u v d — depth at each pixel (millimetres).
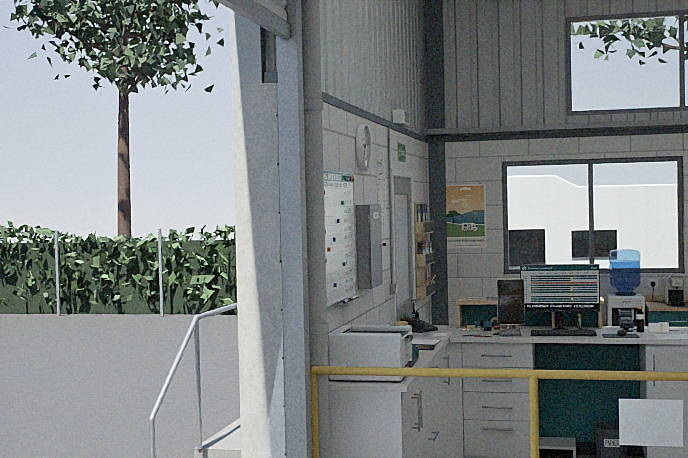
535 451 4521
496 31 9025
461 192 9075
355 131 6106
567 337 6420
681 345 6232
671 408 4422
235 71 4508
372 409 4876
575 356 6965
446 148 9095
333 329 5462
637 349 6866
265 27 4170
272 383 4518
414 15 8919
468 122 9090
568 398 6986
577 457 6890
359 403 4890
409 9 8621
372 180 6613
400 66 8154
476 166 9039
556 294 6735
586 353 6946
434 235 9143
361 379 4967
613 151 8756
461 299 7100
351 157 5986
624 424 4472
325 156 5346
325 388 4785
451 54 9127
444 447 6451
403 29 8338
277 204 4483
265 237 4502
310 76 4727
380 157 6915
